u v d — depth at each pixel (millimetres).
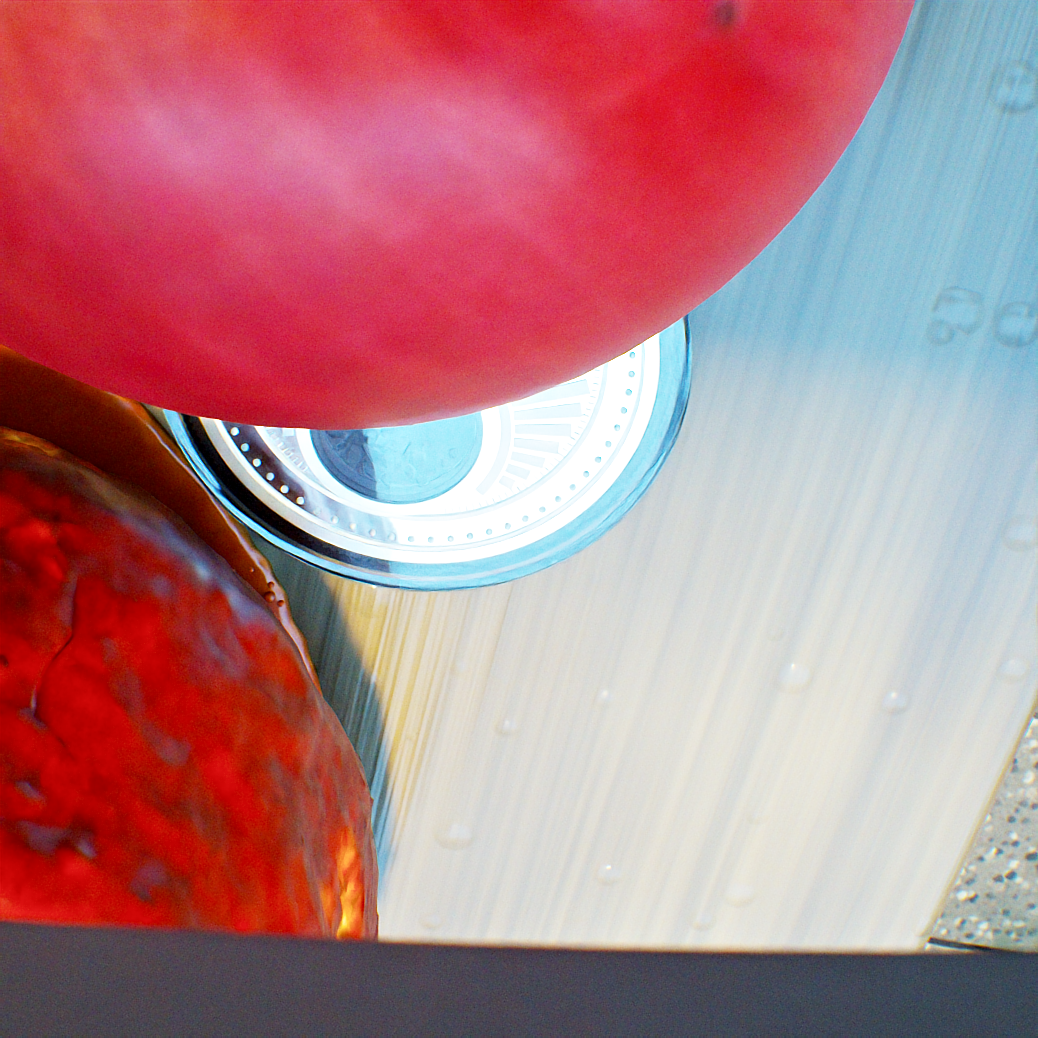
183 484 176
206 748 151
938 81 155
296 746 161
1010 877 1257
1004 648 182
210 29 81
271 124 84
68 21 81
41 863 134
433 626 184
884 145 158
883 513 176
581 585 181
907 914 199
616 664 185
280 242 89
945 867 196
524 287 95
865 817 193
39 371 171
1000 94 155
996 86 155
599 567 180
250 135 84
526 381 107
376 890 179
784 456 173
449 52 83
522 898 200
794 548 178
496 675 186
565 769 192
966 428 171
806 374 169
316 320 94
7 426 174
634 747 190
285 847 155
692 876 198
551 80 86
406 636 185
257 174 86
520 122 87
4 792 136
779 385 170
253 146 85
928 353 167
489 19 83
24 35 82
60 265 92
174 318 94
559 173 90
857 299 165
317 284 91
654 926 201
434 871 199
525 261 93
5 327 101
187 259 90
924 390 169
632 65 87
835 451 173
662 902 200
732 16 89
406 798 194
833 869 197
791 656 184
